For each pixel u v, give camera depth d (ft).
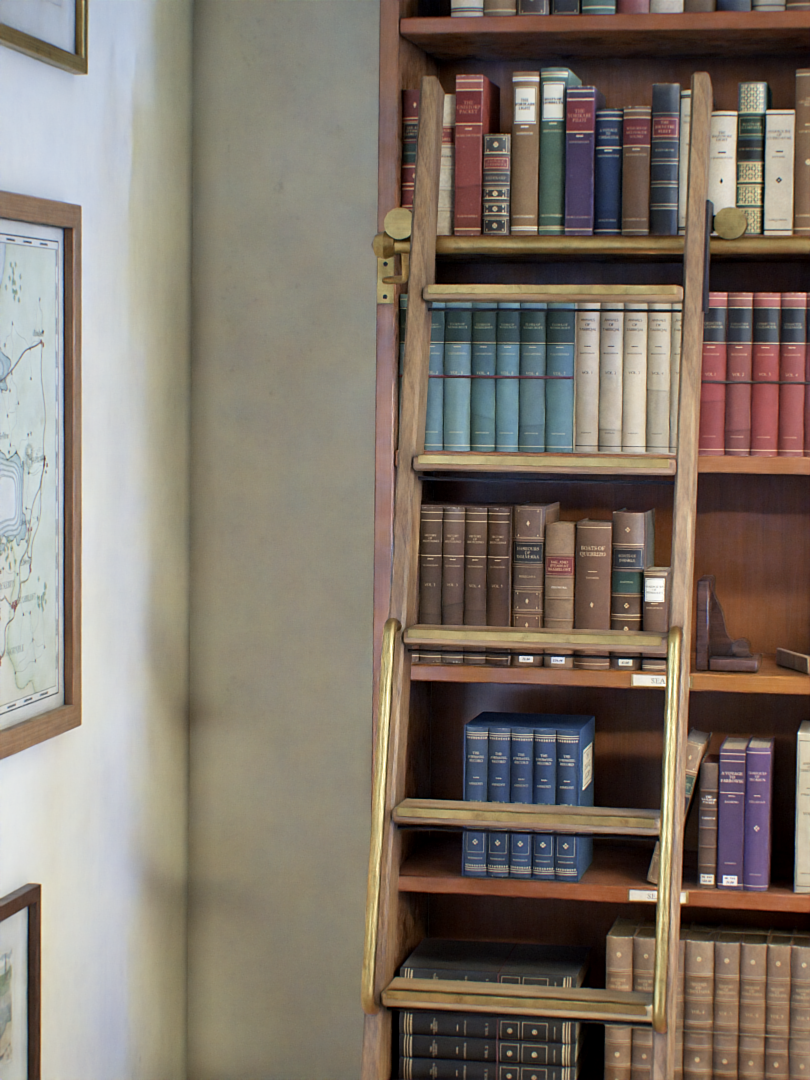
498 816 11.395
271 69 13.877
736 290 13.345
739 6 12.242
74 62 11.809
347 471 13.922
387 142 12.572
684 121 12.343
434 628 11.658
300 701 14.053
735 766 12.465
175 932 14.014
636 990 12.643
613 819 11.289
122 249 12.801
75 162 12.063
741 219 11.947
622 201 12.437
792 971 12.488
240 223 13.963
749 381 12.334
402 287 12.780
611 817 11.292
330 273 13.877
